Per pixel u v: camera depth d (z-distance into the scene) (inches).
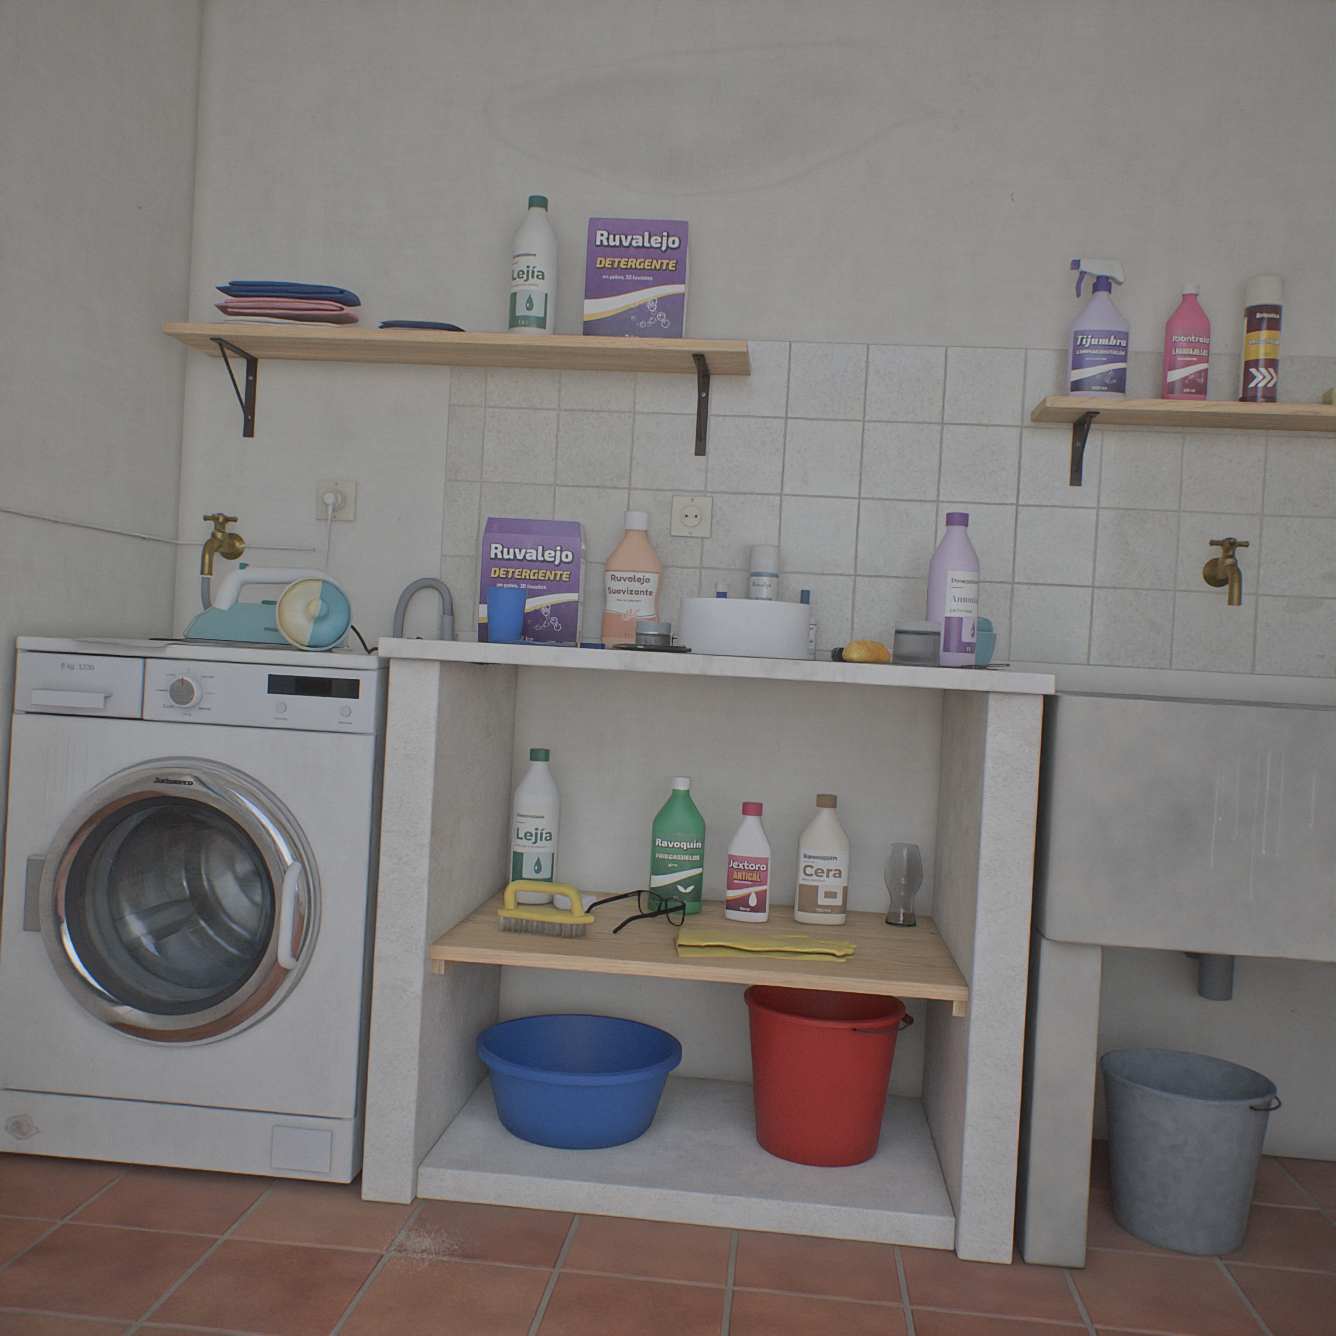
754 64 100.13
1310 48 96.13
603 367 100.14
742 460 100.32
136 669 82.04
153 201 98.27
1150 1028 97.60
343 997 80.99
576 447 101.60
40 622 86.61
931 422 98.93
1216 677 97.00
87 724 82.54
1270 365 92.71
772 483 100.11
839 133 99.52
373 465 103.25
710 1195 79.22
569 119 101.57
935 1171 84.77
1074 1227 76.24
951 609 84.87
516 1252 74.53
